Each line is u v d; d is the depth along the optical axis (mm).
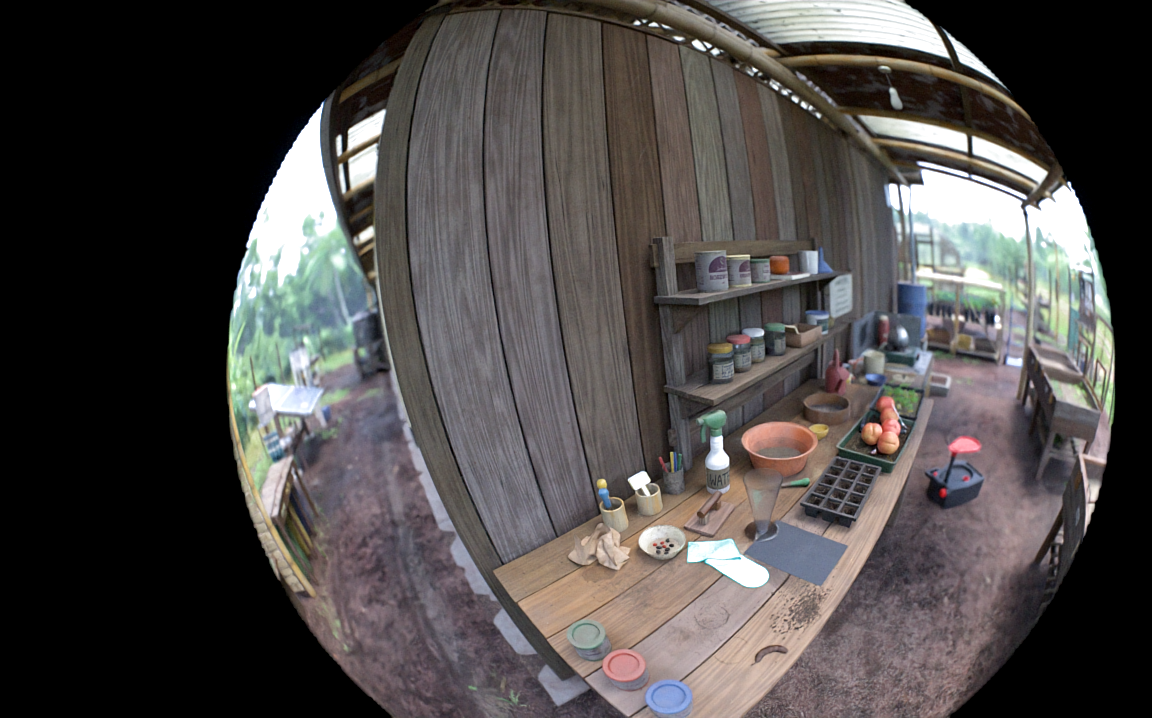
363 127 1084
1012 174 1645
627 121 942
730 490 1178
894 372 2259
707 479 1165
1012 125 831
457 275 721
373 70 554
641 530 1029
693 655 602
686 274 1240
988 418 2672
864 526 900
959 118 1358
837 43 1067
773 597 733
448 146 609
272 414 1674
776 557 860
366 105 865
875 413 1434
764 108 1423
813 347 1526
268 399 1618
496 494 874
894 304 3748
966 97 915
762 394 1726
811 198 1846
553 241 880
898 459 1084
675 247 1125
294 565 913
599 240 977
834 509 961
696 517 1043
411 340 664
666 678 546
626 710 464
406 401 673
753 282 1276
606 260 1007
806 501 996
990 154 1669
